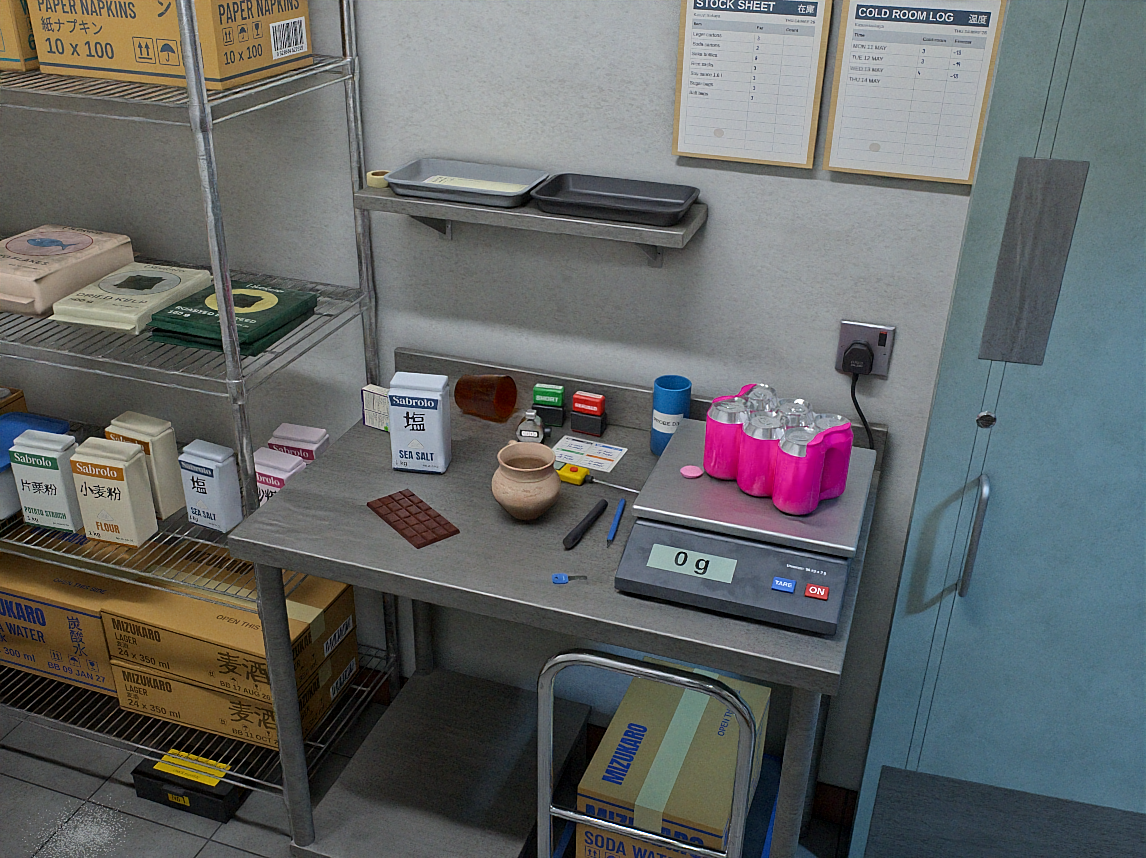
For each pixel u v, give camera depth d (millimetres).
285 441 2109
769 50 1673
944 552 1822
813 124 1698
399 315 2120
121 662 2253
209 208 1598
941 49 1595
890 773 2051
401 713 2321
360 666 2574
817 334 1863
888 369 1849
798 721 1515
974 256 1597
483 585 1588
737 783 1583
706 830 1798
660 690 2079
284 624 1787
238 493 2117
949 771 2018
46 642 2345
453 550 1665
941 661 1917
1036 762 1963
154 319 1852
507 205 1775
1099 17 1425
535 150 1885
